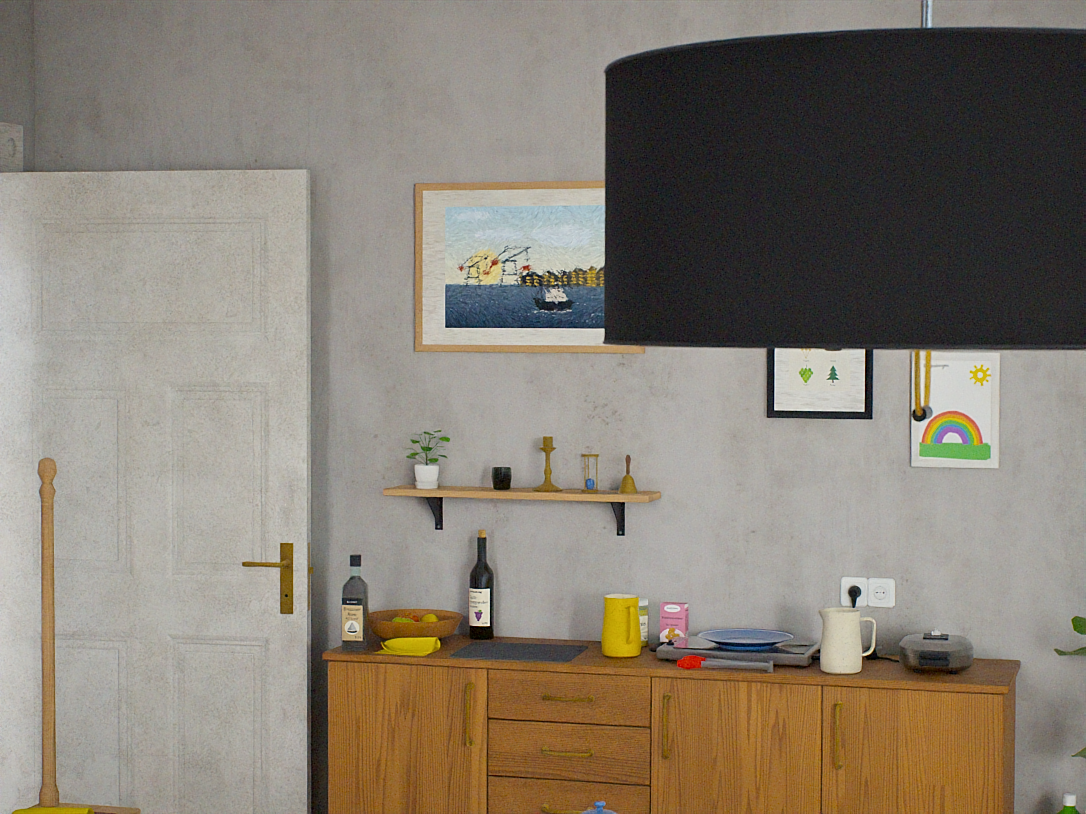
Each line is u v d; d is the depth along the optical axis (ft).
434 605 21.472
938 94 6.691
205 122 21.952
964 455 19.934
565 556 21.079
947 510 20.044
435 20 21.234
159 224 21.206
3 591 21.627
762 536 20.534
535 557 21.164
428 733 19.943
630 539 20.892
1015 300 6.709
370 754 20.109
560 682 19.576
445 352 21.338
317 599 21.815
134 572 21.351
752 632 20.170
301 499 20.991
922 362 20.005
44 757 17.378
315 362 21.722
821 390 20.276
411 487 21.181
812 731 18.953
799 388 20.333
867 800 18.843
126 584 21.373
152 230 21.222
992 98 6.680
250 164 21.833
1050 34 6.687
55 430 21.480
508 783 19.750
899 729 18.742
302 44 21.628
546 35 20.928
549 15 20.912
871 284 6.760
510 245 21.061
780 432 20.447
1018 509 19.865
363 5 21.434
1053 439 19.755
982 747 18.552
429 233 21.287
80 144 22.348
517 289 21.058
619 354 20.851
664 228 7.226
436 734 19.921
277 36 21.699
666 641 20.541
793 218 6.855
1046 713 19.867
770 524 20.508
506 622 21.272
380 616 21.108
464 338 21.229
